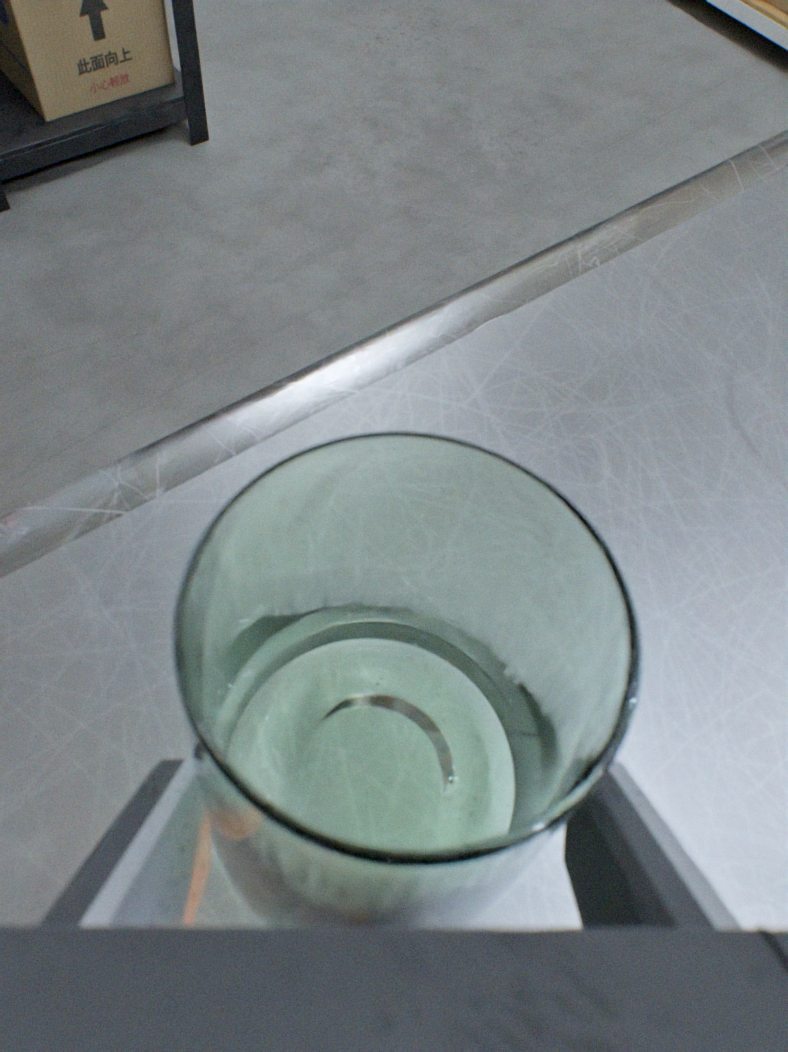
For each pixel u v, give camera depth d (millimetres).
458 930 71
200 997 63
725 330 273
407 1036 60
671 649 209
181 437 232
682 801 188
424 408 244
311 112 1678
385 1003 63
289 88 1717
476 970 66
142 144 1577
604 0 2031
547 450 240
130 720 188
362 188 1561
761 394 259
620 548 224
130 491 220
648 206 305
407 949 68
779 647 212
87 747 184
